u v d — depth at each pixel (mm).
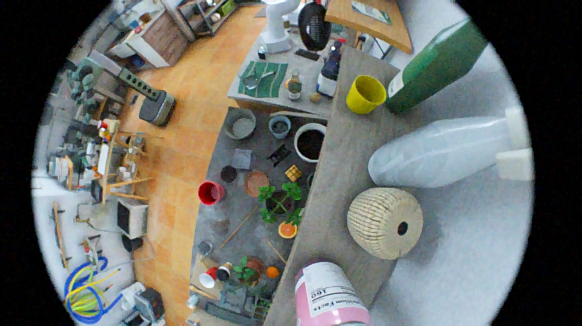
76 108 767
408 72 119
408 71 118
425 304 100
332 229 190
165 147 1615
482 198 76
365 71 189
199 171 1593
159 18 840
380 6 196
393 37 196
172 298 1609
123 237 1430
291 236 663
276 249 702
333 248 190
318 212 191
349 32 654
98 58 388
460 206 107
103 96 1173
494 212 56
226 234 710
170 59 1493
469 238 82
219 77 1598
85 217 819
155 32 954
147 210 1599
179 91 1615
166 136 1614
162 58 1392
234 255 708
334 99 194
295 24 643
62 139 703
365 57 189
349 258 189
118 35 831
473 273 59
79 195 733
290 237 663
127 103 1658
